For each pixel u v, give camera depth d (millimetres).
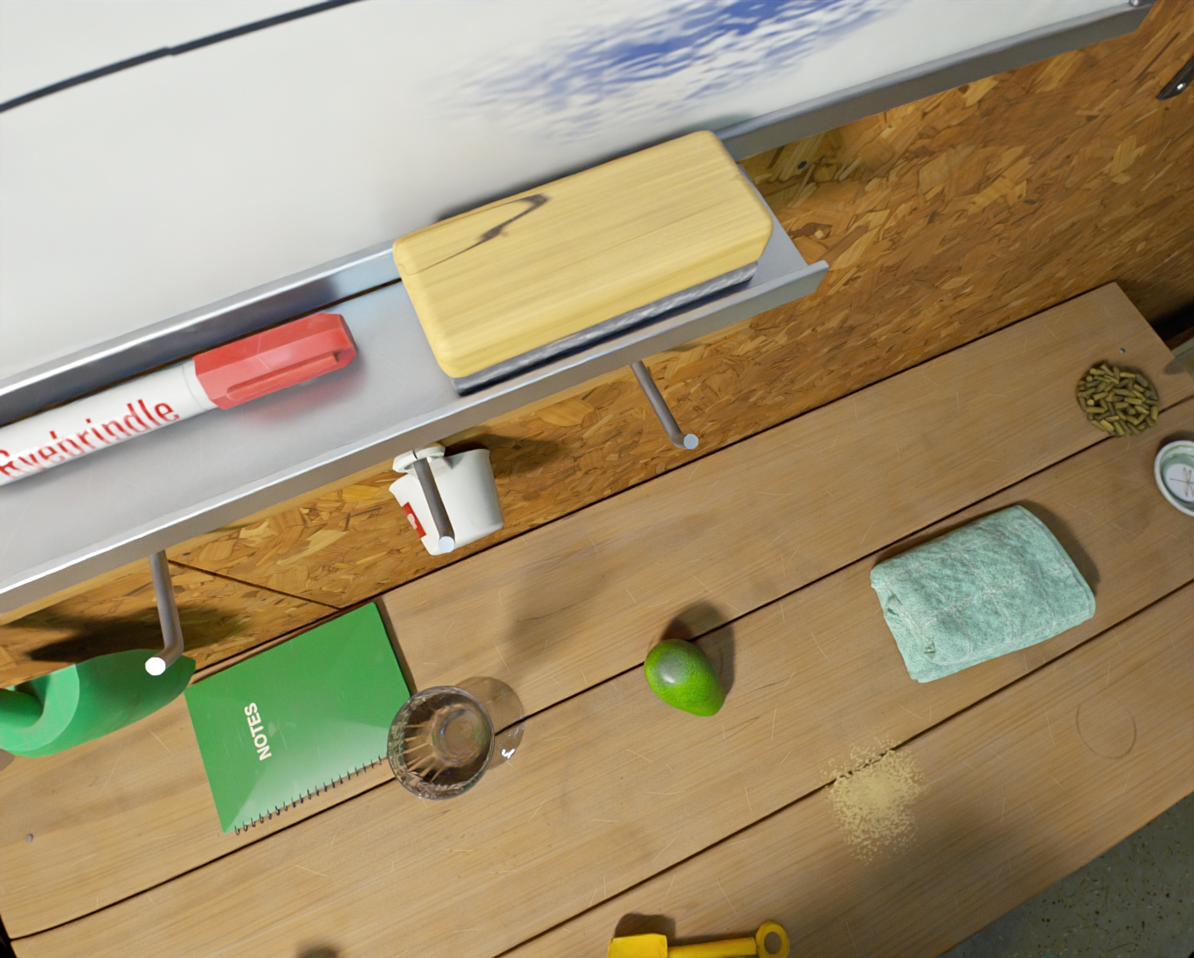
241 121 154
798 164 296
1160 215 654
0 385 191
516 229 195
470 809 610
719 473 730
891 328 607
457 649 659
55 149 140
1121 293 825
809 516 715
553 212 197
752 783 624
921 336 683
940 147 336
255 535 414
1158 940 1251
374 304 222
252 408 208
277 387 204
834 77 232
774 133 239
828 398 761
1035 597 636
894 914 588
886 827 613
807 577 693
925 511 720
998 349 792
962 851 607
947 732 643
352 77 156
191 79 140
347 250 208
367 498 438
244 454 203
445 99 173
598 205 199
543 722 638
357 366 214
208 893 580
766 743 636
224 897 580
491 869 594
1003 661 667
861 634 674
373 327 219
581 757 628
